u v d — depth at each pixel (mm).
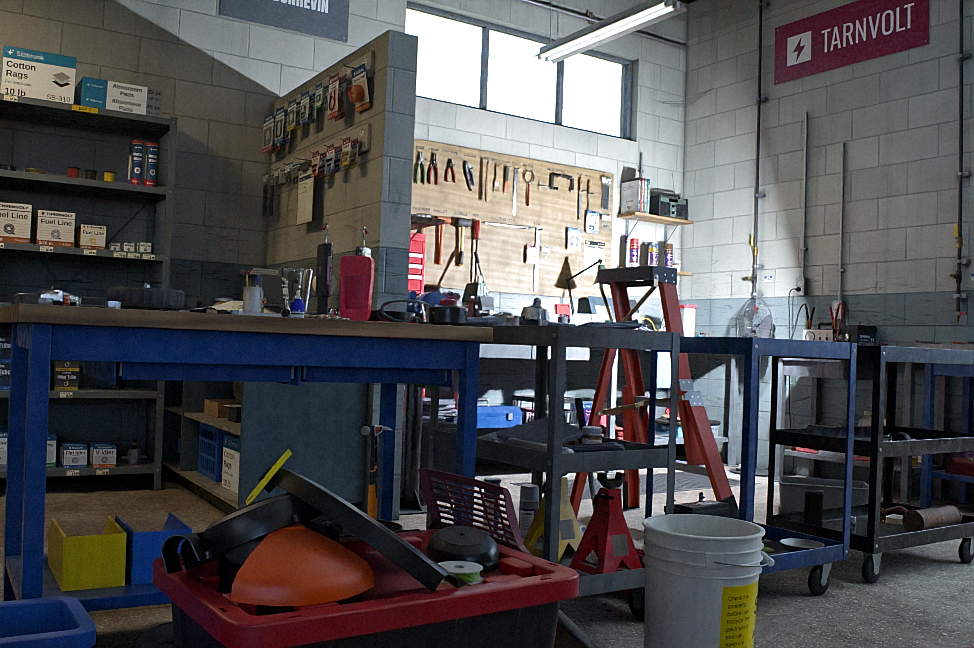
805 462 6003
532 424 2890
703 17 6971
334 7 5496
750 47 6557
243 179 5203
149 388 4788
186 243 5028
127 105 4457
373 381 2409
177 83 4993
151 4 4911
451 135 5957
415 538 1926
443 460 4628
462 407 2499
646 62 6893
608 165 6688
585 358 5665
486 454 2675
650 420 3088
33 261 4600
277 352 2210
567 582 1633
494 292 6146
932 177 5307
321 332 2239
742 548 2105
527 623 1627
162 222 4956
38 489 1906
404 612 1433
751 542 2122
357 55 4277
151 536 2112
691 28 7079
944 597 2979
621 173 6757
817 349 2897
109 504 4082
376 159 4040
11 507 2316
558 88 6548
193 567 1596
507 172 6150
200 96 5064
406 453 4299
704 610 2092
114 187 4399
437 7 5961
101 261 4767
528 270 6276
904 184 5464
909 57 5459
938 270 5254
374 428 2753
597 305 6478
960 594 3021
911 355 3205
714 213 6803
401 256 4032
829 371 5394
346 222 4295
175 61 4986
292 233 4918
